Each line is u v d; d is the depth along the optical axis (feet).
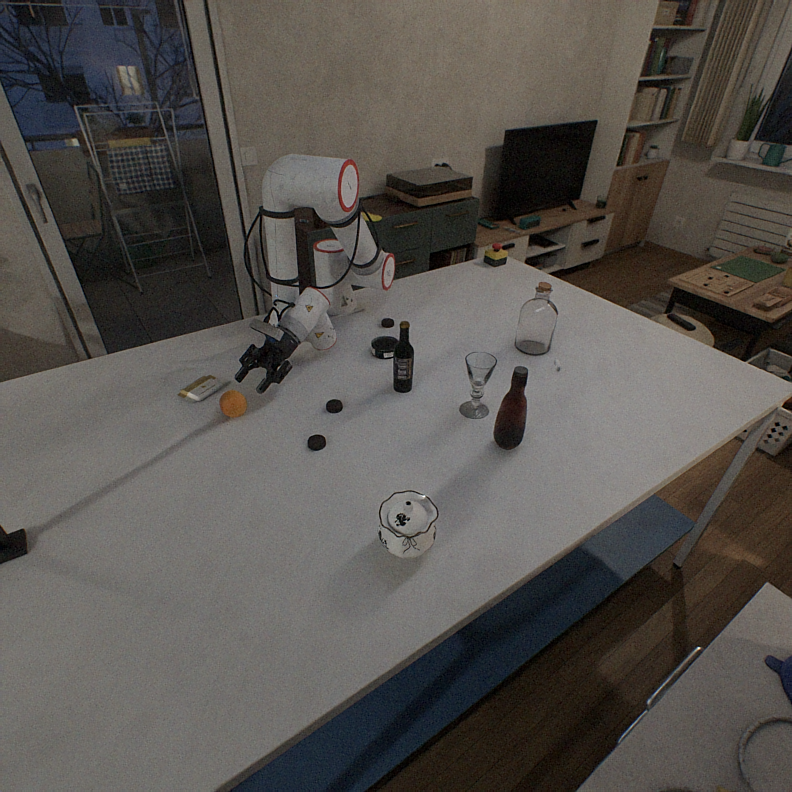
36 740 2.212
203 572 2.904
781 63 11.498
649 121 12.921
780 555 6.424
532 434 3.947
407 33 8.959
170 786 2.088
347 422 4.026
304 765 3.890
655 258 14.805
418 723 4.139
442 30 9.310
